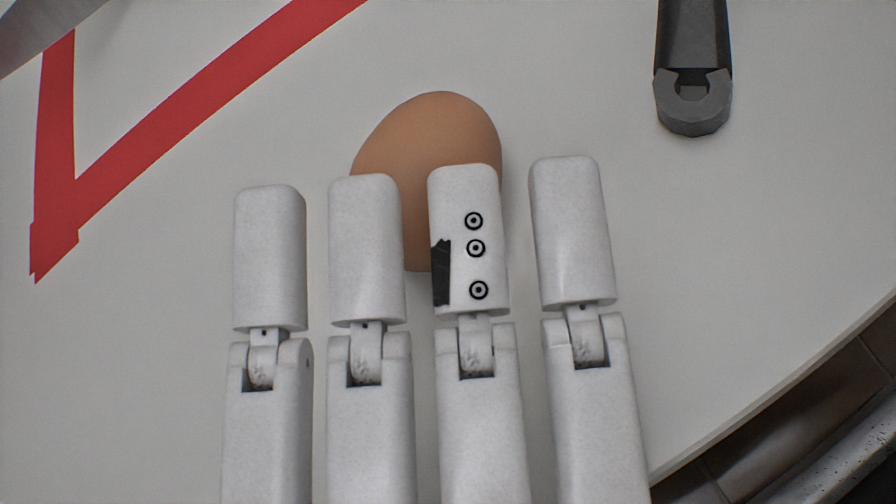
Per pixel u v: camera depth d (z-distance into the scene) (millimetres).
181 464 188
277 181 224
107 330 229
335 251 111
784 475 501
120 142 283
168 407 200
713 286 149
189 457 188
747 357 138
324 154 220
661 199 164
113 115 299
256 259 112
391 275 110
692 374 142
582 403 98
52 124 330
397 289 110
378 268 109
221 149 246
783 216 148
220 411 190
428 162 148
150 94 291
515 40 209
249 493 96
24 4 278
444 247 109
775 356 135
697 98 172
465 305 106
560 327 106
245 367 107
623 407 97
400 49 229
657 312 152
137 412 205
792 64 164
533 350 160
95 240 258
